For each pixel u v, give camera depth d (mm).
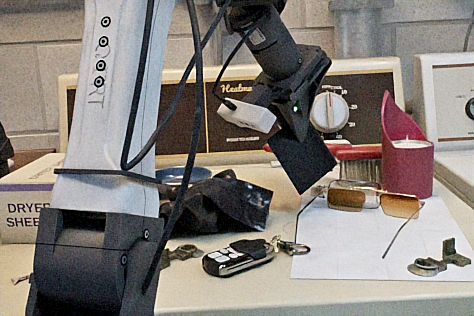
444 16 1301
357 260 668
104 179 396
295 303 582
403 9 1296
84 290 390
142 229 410
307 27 1304
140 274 393
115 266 379
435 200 860
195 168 1009
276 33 733
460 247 689
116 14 416
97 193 396
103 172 392
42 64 1313
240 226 799
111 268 380
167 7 448
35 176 782
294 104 797
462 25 1306
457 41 1314
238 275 648
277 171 1069
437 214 802
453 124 1151
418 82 1188
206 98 1136
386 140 865
